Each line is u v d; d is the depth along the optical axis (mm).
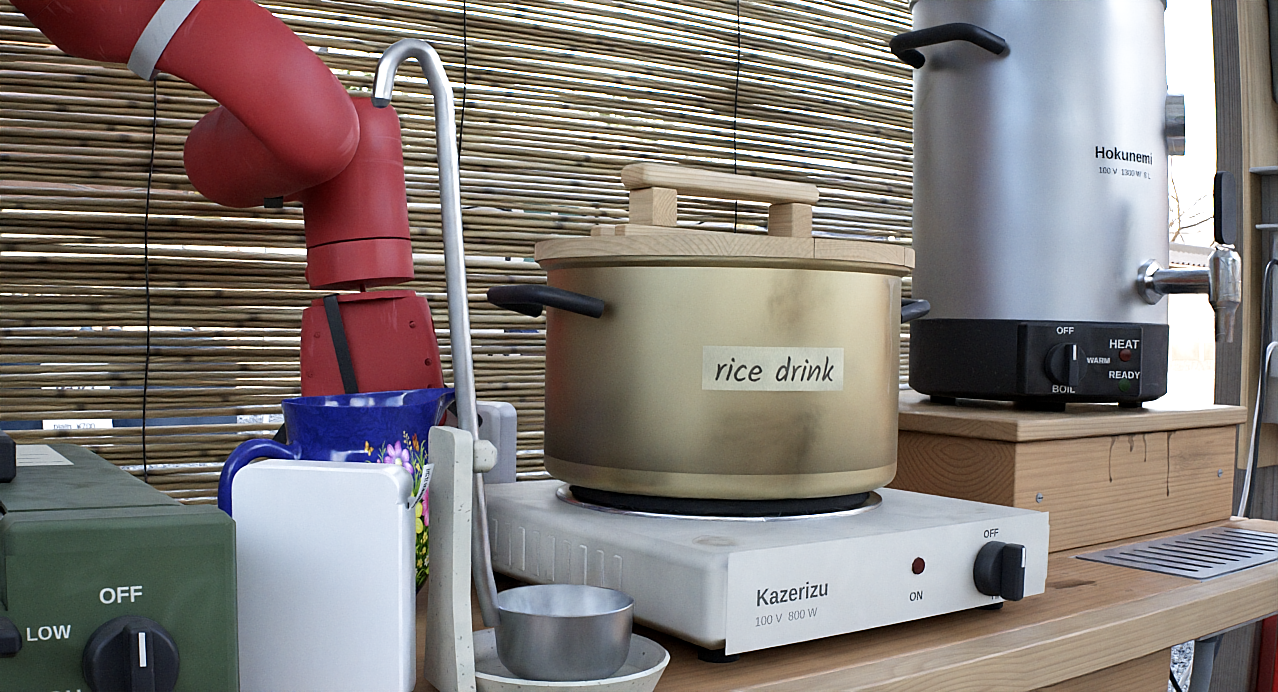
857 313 707
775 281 685
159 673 431
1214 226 914
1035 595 774
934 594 674
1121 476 972
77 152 875
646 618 630
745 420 685
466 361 542
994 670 632
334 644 519
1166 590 782
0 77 840
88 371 886
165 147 911
